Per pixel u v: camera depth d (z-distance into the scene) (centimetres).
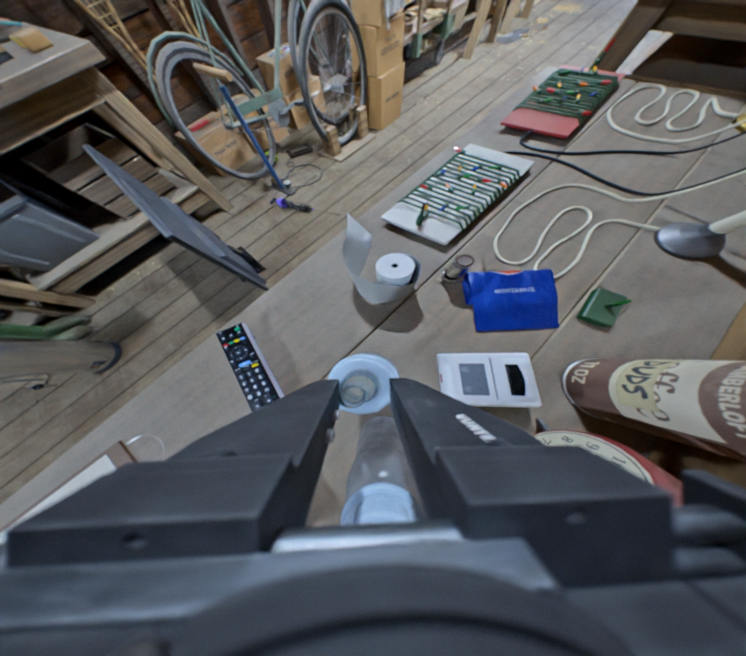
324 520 21.0
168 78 96.7
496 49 183.3
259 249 130.7
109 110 101.7
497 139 37.1
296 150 159.9
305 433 5.3
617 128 35.1
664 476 11.9
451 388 21.1
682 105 36.1
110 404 105.5
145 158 143.0
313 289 30.1
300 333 28.0
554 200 31.7
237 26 127.8
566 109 35.9
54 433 102.9
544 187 32.7
